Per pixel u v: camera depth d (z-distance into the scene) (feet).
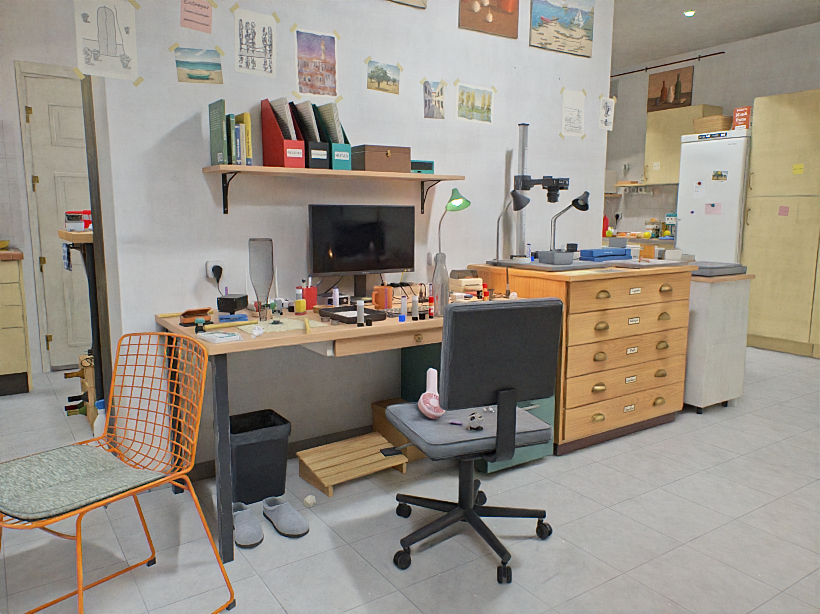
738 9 16.555
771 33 18.753
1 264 12.678
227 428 6.765
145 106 8.095
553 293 9.691
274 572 6.777
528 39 11.558
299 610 6.141
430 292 9.309
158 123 8.204
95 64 7.730
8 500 5.078
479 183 11.323
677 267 10.854
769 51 18.832
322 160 8.702
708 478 9.213
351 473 8.804
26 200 14.448
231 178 8.485
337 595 6.376
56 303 15.003
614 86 23.330
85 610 6.166
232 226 8.903
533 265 10.160
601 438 10.563
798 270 16.817
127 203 8.111
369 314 8.291
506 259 11.915
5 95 14.008
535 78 11.770
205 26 8.384
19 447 10.351
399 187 10.382
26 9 14.043
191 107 8.408
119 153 7.992
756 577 6.754
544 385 6.632
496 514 7.411
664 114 20.557
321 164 8.701
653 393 10.999
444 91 10.655
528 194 12.030
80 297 15.207
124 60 7.899
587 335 9.833
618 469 9.500
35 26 14.167
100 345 10.667
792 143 16.702
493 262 10.948
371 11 9.716
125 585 6.562
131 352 8.356
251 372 9.325
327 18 9.329
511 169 11.711
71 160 14.774
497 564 6.938
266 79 8.926
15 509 4.921
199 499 8.476
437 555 7.110
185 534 7.570
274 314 7.556
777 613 6.164
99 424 10.437
